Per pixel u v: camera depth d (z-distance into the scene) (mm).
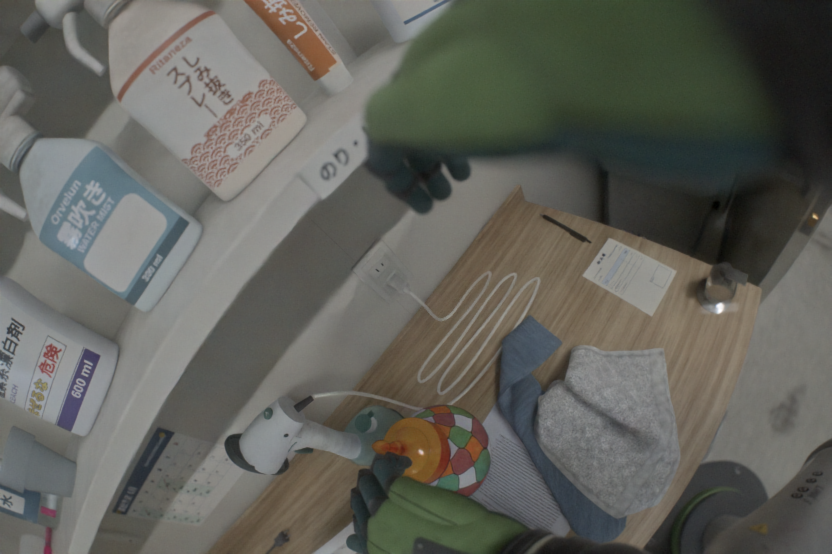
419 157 139
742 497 419
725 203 976
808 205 183
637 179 737
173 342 126
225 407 407
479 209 596
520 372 436
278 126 174
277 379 452
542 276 533
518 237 609
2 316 91
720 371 277
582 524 278
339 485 500
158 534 383
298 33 168
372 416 458
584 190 923
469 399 481
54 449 219
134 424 121
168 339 123
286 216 142
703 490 567
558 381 413
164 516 382
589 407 356
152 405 126
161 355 123
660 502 242
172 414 350
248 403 433
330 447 403
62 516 130
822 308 500
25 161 83
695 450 249
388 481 165
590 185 947
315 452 548
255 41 248
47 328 124
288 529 485
